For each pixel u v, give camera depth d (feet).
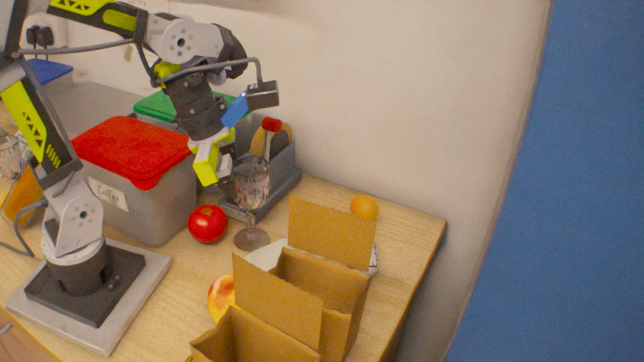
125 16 1.597
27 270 2.174
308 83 2.806
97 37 3.510
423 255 2.497
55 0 1.374
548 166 0.903
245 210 2.591
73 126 2.764
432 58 2.377
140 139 2.440
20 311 1.872
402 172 2.785
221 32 1.987
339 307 1.945
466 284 2.932
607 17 0.710
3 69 1.359
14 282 2.088
